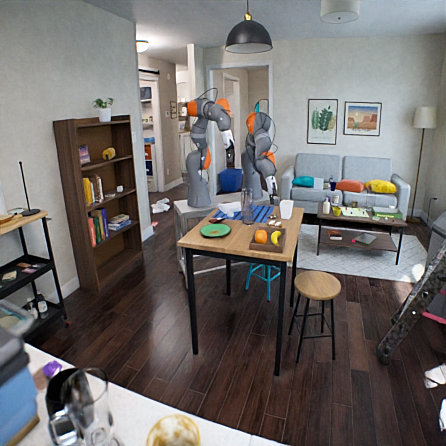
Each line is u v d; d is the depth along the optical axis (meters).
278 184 5.127
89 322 2.319
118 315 2.409
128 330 2.233
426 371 1.695
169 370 1.862
